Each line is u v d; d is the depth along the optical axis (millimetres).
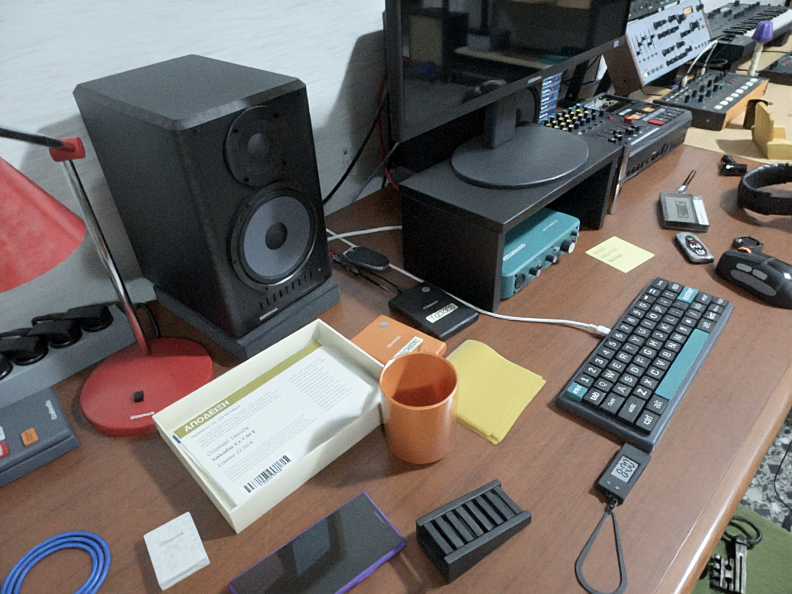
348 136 1081
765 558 829
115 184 721
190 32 790
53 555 534
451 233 772
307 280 771
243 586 490
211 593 498
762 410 633
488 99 718
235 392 677
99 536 547
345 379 686
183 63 726
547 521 538
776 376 672
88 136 748
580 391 636
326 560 506
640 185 1084
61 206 385
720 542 850
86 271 819
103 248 624
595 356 680
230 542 536
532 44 739
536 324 769
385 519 537
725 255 832
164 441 637
